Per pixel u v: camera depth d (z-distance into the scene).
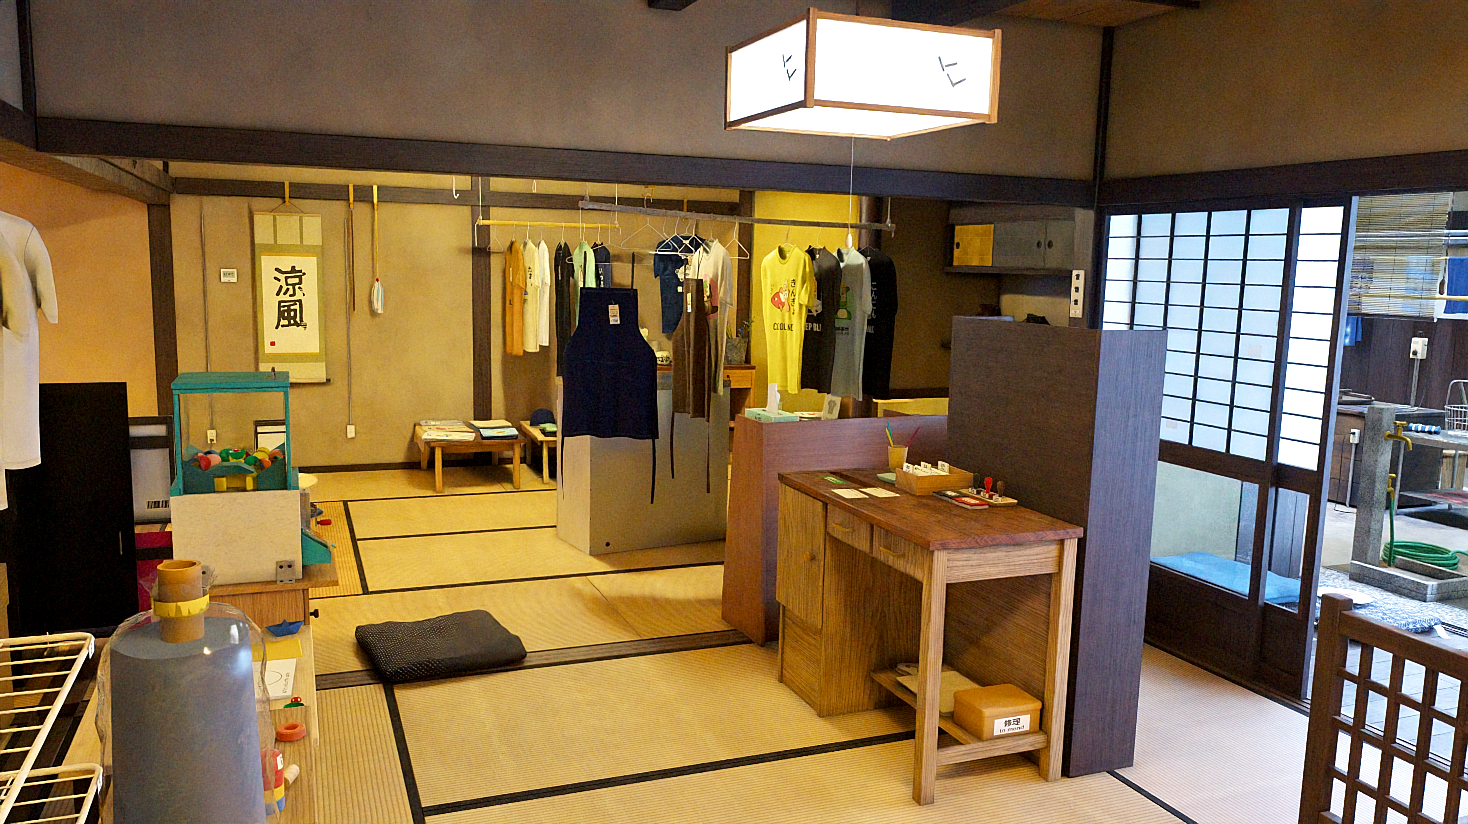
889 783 3.129
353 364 7.341
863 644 3.592
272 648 2.959
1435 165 3.228
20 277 2.547
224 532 3.161
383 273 7.329
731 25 3.926
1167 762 3.305
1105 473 3.073
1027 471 3.320
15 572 3.531
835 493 3.440
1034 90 4.430
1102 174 4.577
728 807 2.970
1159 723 3.589
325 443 7.347
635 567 5.263
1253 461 3.913
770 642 4.268
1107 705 3.198
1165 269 4.308
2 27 2.955
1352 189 3.481
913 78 2.303
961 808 2.995
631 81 3.822
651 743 3.352
